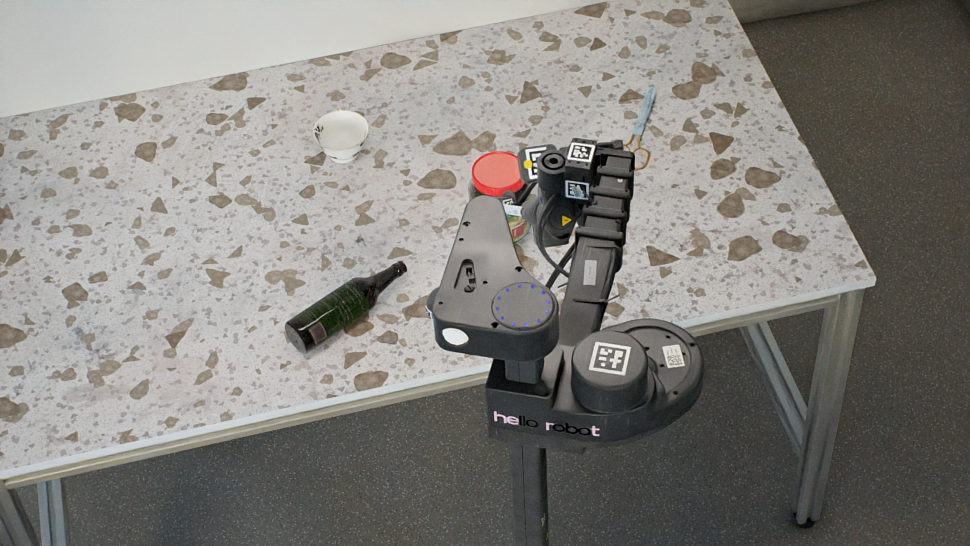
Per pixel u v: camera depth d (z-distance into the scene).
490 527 3.246
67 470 2.537
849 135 3.911
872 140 3.897
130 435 2.517
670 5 3.116
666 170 2.835
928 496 3.252
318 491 3.318
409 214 2.793
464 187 2.829
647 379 1.850
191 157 2.904
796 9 4.186
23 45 2.885
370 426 3.417
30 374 2.602
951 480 3.274
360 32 3.042
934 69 4.046
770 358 3.221
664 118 2.919
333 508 3.290
